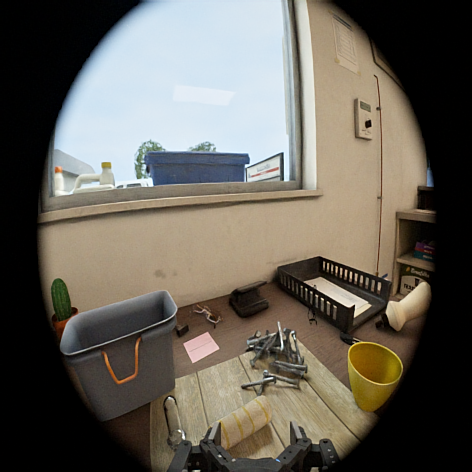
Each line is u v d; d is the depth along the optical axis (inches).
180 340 19.37
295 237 33.10
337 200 36.58
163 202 22.79
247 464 4.96
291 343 16.57
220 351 17.69
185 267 25.86
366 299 23.29
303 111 34.95
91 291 21.30
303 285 24.02
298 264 31.63
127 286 23.06
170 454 9.41
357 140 37.63
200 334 20.19
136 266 23.30
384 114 41.58
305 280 30.78
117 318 13.99
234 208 27.88
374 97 39.32
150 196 26.65
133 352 11.33
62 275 19.67
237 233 28.50
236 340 19.02
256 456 9.35
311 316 21.76
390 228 46.84
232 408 12.30
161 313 15.91
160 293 16.16
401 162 47.00
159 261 24.40
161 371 12.82
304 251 34.29
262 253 30.67
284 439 10.08
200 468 5.58
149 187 26.46
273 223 30.93
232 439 9.44
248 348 17.51
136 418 11.39
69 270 20.01
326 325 19.89
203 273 26.99
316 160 33.32
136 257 23.20
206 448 5.71
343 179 36.76
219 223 27.18
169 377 13.23
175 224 24.75
